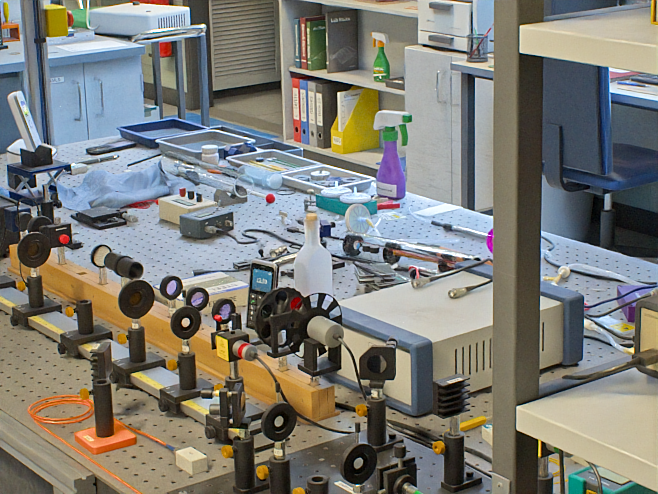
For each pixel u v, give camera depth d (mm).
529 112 1249
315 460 1955
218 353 2035
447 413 1840
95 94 5332
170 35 5719
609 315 2512
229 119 8609
